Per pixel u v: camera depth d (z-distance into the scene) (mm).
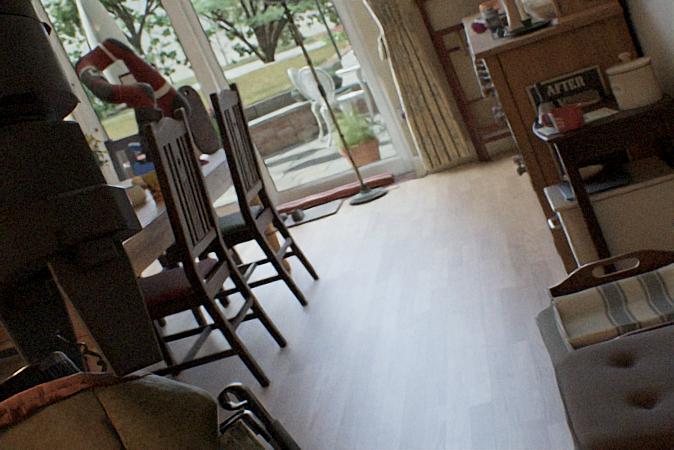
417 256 4411
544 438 2403
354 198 6064
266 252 4193
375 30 5986
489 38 3541
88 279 399
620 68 2727
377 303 3928
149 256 3289
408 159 6429
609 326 1773
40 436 374
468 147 6117
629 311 1810
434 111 5955
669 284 1855
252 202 4842
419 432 2667
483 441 2493
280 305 4383
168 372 3447
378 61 6039
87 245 396
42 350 460
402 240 4786
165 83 4164
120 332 399
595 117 2812
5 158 400
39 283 463
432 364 3109
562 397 1394
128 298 406
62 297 474
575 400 1344
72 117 6510
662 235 2860
